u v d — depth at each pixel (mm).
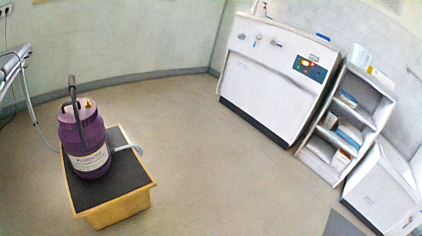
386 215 579
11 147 593
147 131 1145
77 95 1276
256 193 923
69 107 414
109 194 488
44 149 733
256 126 1480
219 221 740
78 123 349
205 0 1650
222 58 2156
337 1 937
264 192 938
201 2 1638
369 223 714
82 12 924
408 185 451
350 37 990
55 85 1088
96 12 1014
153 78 1855
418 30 381
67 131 382
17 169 525
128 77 1625
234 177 993
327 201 933
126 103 1355
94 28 1093
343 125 1014
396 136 837
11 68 374
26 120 828
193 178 925
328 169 1077
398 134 817
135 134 1091
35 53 789
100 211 485
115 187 518
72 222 507
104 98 1339
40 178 583
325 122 1088
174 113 1396
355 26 913
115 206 532
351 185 860
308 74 961
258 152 1231
